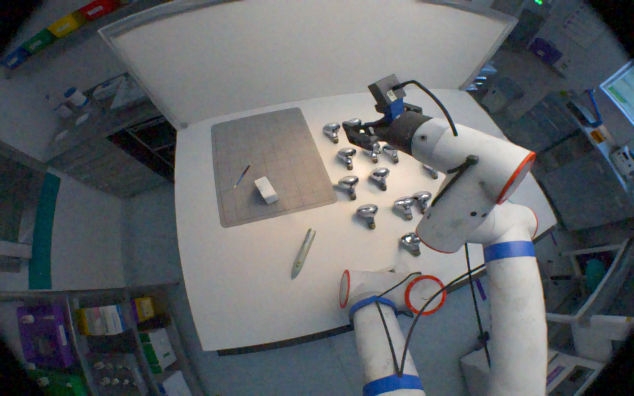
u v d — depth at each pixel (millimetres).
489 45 745
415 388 184
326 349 1177
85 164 942
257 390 1021
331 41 676
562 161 1624
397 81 256
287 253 679
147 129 1323
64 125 848
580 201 1223
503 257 214
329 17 567
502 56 1642
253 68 722
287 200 754
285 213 734
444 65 890
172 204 1577
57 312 416
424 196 696
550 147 1533
